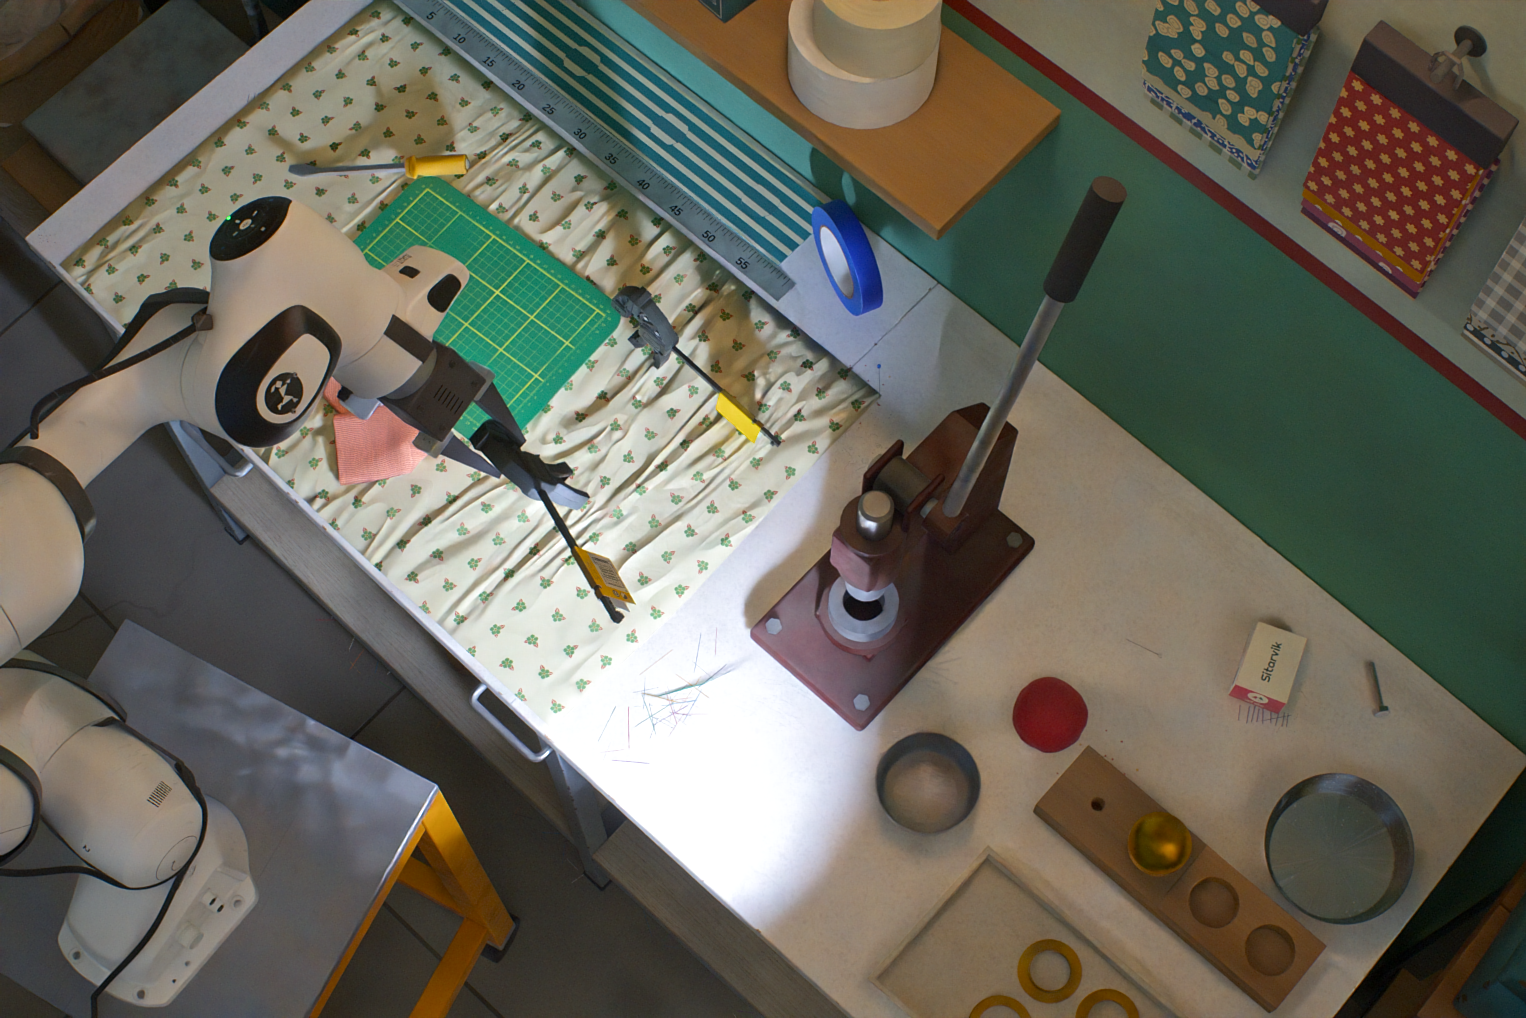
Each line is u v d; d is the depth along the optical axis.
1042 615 2.015
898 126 1.748
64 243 2.181
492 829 2.787
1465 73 1.348
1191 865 1.883
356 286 1.478
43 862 1.983
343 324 1.483
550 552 2.037
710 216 2.196
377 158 2.225
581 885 2.756
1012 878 1.901
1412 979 2.471
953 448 1.806
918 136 1.744
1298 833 1.914
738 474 2.074
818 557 2.038
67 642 2.888
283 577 2.934
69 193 2.686
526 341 2.130
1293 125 1.534
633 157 2.226
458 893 2.367
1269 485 1.965
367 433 2.072
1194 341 1.875
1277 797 1.941
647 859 2.570
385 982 2.697
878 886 1.903
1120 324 1.954
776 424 2.097
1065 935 1.883
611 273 2.167
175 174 2.216
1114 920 1.891
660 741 1.959
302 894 1.976
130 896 1.862
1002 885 1.903
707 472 2.074
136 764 1.641
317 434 2.087
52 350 3.083
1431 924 2.434
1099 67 1.668
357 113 2.250
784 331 2.141
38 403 1.423
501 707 2.650
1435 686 1.988
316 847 1.995
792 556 2.038
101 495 2.984
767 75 1.769
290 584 2.930
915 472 1.751
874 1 1.632
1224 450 1.981
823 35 1.670
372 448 2.067
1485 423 1.625
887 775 1.946
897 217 2.132
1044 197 1.886
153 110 2.651
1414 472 1.756
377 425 2.074
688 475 2.073
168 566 2.939
